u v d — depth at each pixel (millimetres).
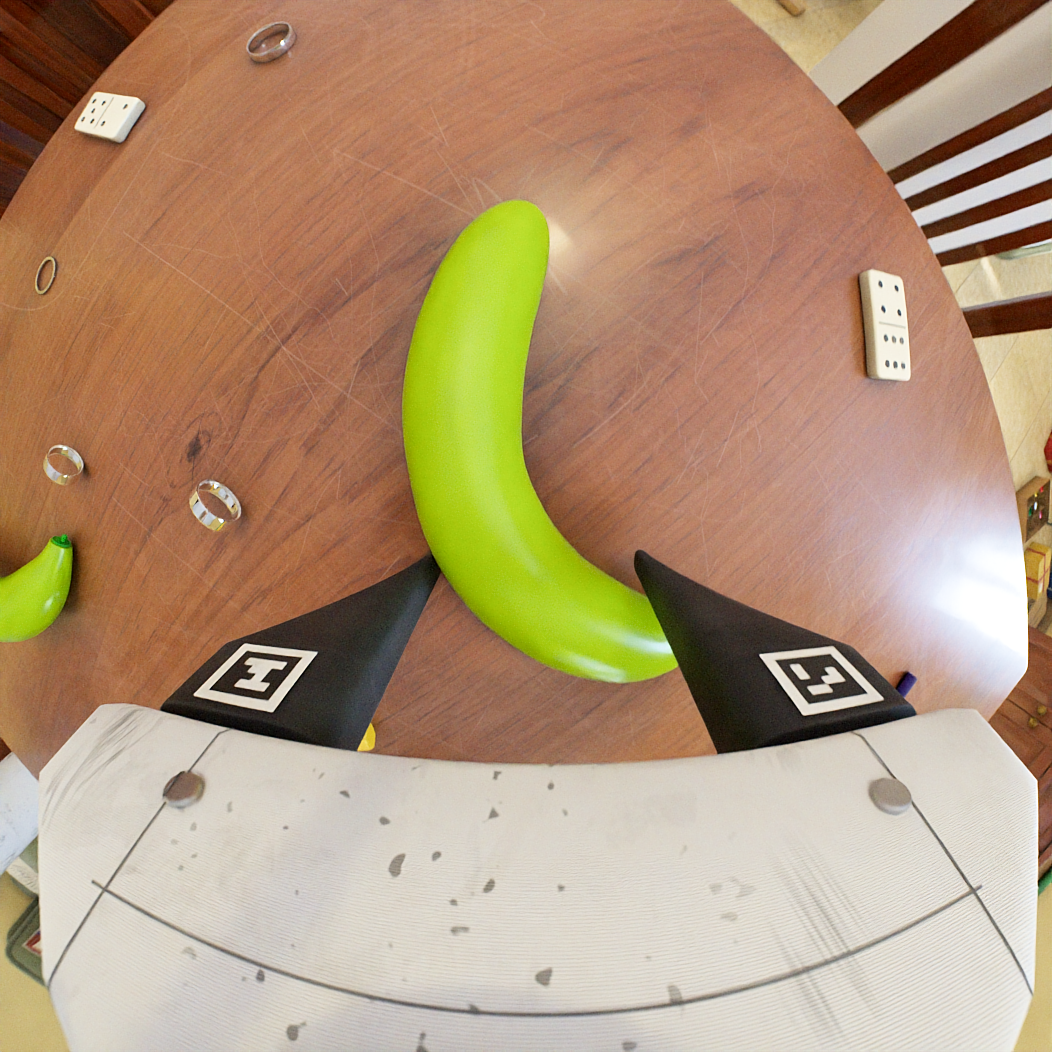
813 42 616
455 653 168
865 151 122
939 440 157
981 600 184
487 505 112
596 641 126
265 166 118
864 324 142
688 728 184
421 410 109
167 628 160
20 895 538
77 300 121
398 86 113
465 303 105
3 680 165
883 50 258
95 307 123
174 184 114
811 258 137
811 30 601
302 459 147
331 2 95
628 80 116
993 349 859
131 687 167
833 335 145
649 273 138
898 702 56
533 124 121
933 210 379
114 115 90
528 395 146
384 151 121
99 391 133
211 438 143
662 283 139
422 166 124
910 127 276
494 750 181
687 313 141
